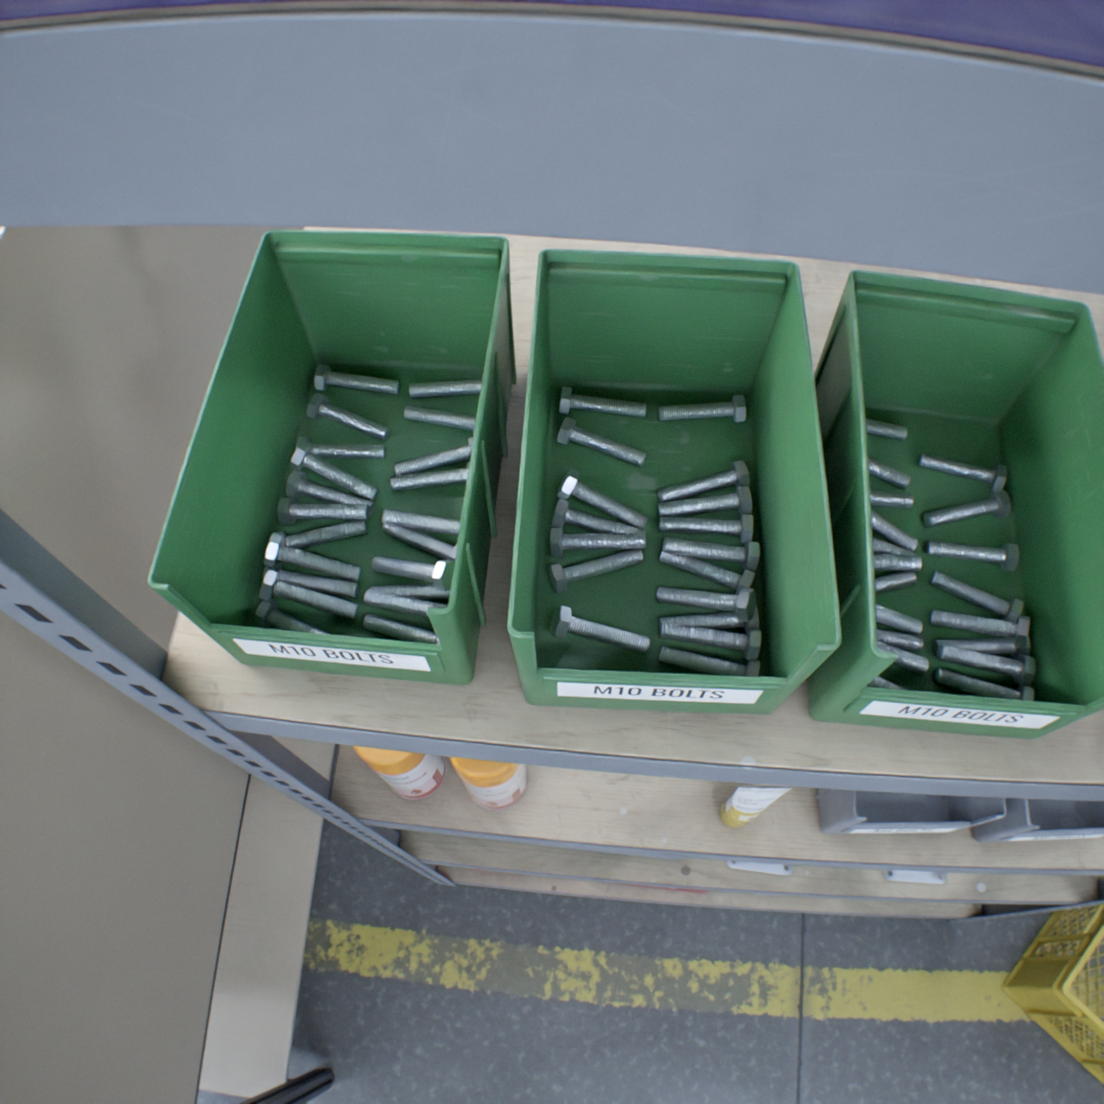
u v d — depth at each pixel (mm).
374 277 525
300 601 501
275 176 132
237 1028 1388
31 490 590
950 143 113
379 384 580
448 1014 1603
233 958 1443
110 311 679
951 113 109
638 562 522
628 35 105
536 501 496
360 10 106
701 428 573
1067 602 461
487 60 110
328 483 556
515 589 391
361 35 108
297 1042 1575
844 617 428
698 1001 1608
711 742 482
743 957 1645
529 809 875
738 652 502
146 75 115
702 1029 1584
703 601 496
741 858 860
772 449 517
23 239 552
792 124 114
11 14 106
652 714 490
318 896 1706
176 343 803
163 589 393
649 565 528
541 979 1632
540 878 1630
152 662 494
